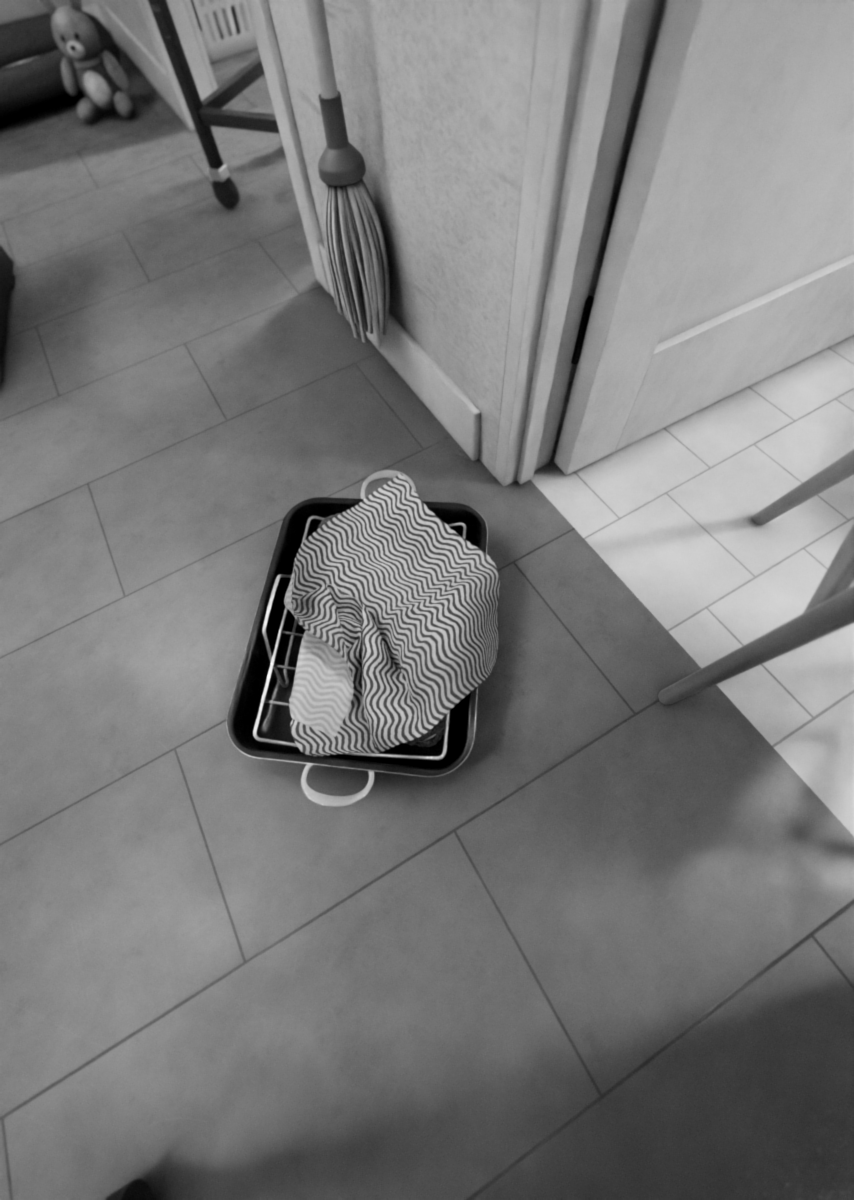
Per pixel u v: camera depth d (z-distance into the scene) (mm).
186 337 1124
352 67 645
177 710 732
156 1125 528
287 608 720
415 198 665
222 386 1040
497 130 481
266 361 1064
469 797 646
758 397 905
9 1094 550
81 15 1496
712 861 592
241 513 886
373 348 1054
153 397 1043
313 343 1077
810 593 730
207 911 613
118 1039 563
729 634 713
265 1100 529
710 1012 531
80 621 814
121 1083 546
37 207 1456
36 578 860
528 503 843
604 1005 541
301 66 765
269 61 821
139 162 1530
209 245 1287
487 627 682
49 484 956
